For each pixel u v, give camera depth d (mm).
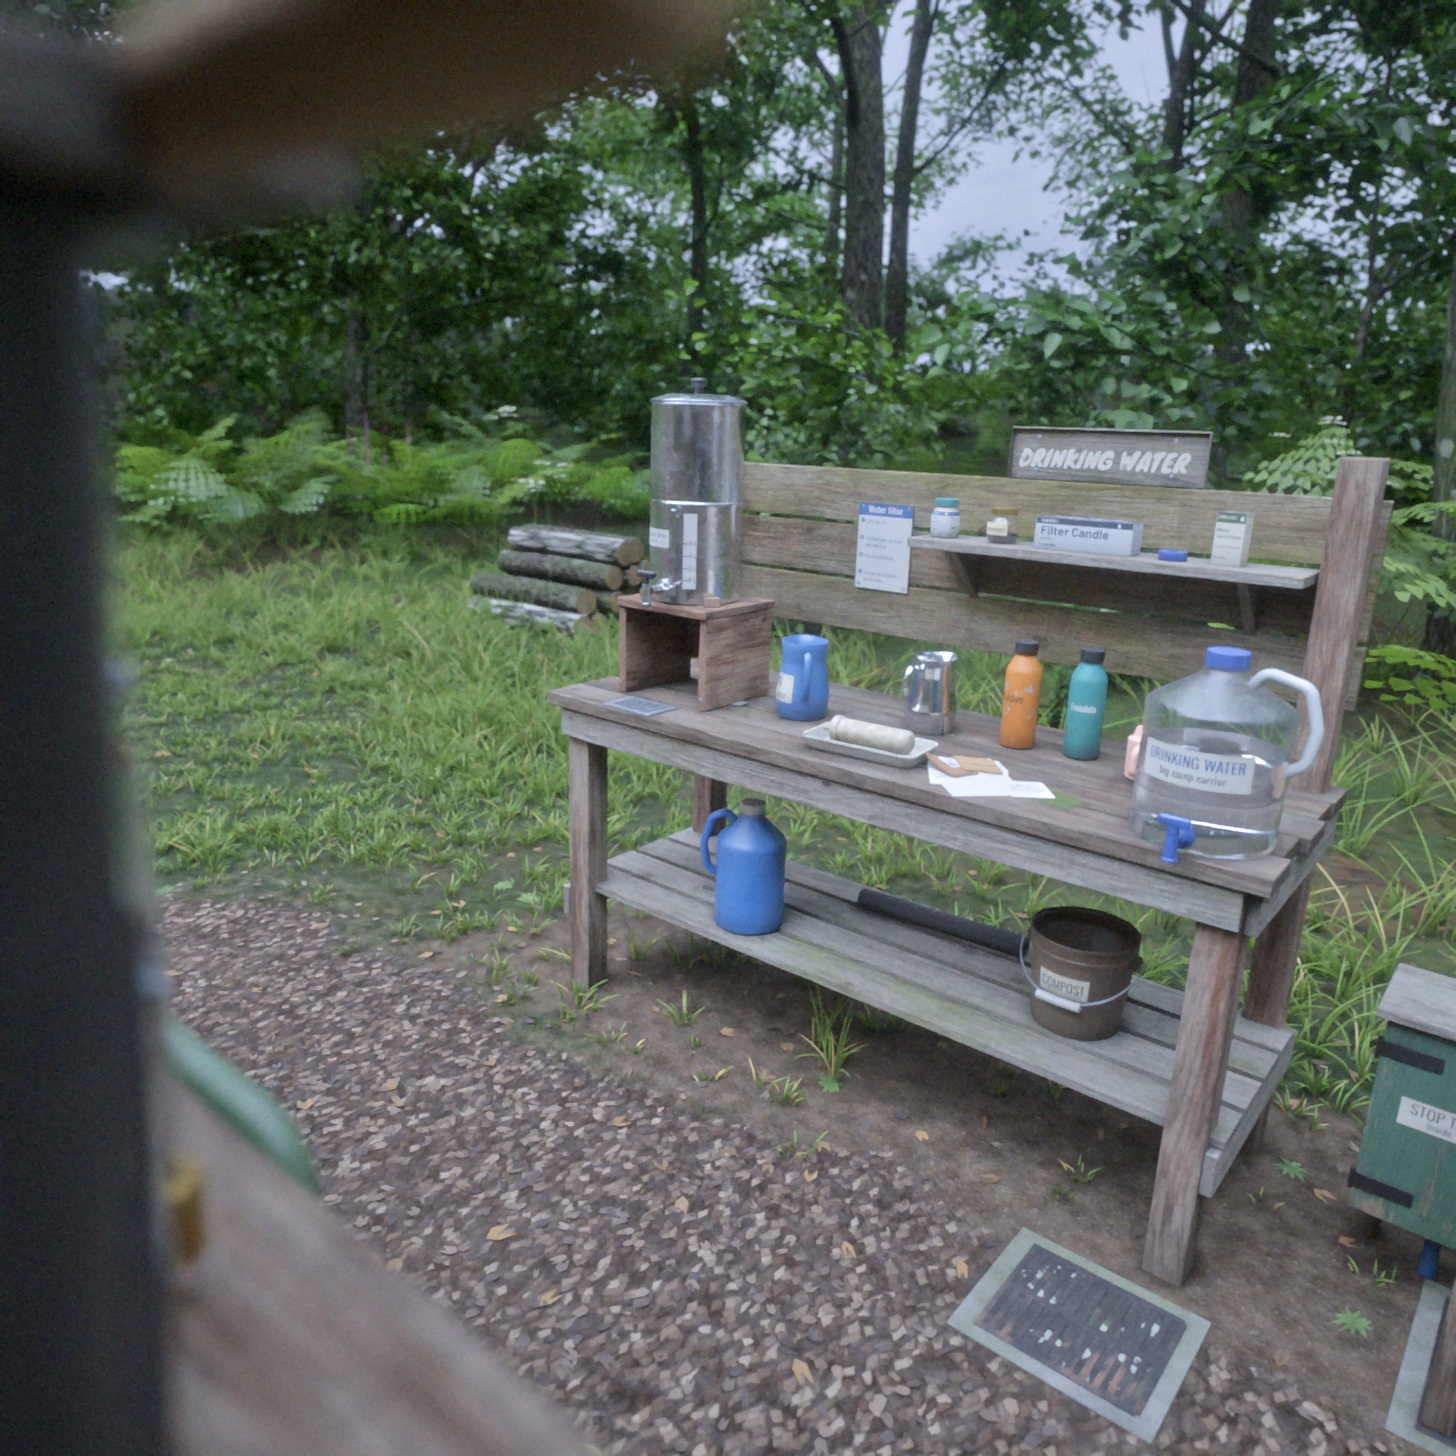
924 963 2413
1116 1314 1843
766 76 23685
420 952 3016
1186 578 2210
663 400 2416
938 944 2504
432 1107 2344
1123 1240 2017
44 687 195
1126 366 5965
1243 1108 1930
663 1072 2495
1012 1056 2070
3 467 182
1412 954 3177
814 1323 1811
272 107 137
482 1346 350
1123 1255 1981
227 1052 2519
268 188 180
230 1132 449
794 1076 2495
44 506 189
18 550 187
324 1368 340
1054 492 2353
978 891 3486
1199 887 1735
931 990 2314
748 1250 1965
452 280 14261
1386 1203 1880
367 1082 2424
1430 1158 1821
